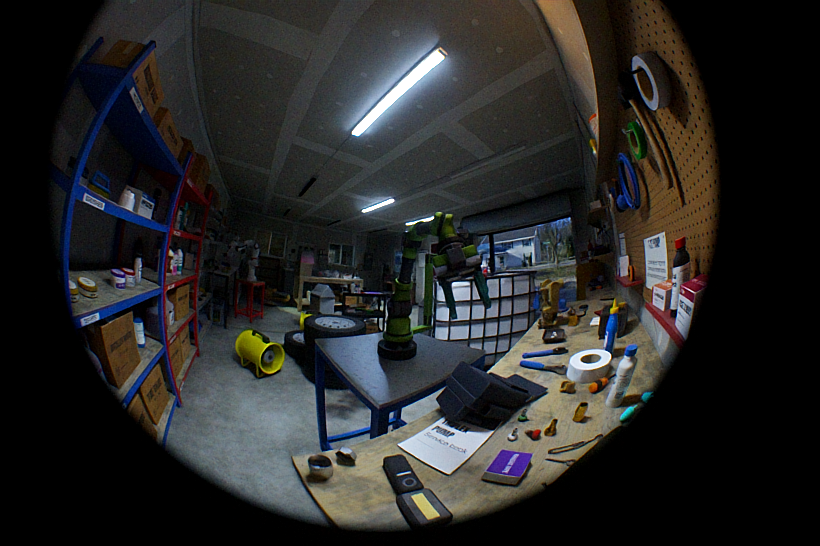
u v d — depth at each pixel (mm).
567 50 637
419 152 2306
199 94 1291
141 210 511
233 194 4261
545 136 1725
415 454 147
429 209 4470
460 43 1016
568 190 3027
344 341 771
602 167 724
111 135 320
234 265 3362
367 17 906
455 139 2012
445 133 1934
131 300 272
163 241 675
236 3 654
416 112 1689
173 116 982
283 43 1027
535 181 2788
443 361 569
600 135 510
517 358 497
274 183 3422
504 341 1456
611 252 881
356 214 5188
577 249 2584
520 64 1048
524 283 1657
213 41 851
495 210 4271
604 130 475
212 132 1888
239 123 1794
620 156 404
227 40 888
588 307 718
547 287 784
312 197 4064
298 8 806
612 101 340
